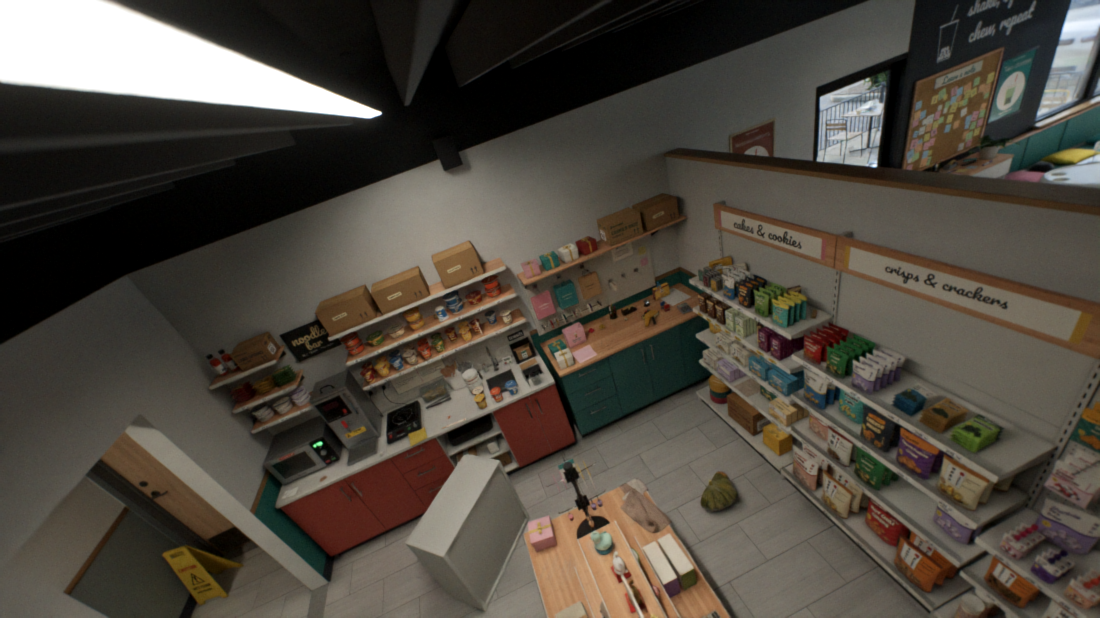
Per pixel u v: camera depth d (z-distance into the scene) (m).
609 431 4.085
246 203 2.892
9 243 2.206
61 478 1.984
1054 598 1.657
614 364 3.741
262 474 3.359
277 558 3.321
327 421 3.389
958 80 4.223
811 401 2.596
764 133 3.845
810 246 2.439
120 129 0.496
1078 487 1.543
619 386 3.877
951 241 1.825
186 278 2.981
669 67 3.337
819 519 2.870
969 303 1.768
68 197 1.392
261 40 0.383
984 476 1.834
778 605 2.538
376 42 2.032
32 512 1.823
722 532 2.987
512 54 1.511
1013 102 4.588
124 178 1.078
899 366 2.127
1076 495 1.559
